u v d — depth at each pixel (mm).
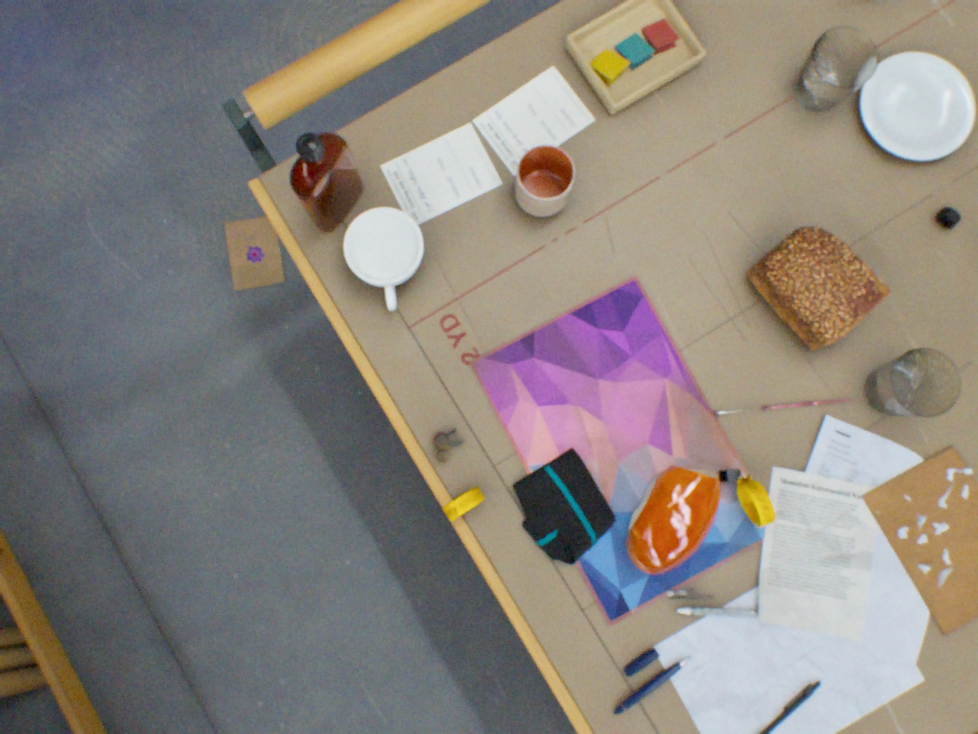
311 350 2070
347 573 1993
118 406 2052
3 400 2055
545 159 1164
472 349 1157
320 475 2026
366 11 2197
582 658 1098
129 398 2055
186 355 2069
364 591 1987
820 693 1090
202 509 2016
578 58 1195
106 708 1952
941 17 1223
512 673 1960
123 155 2143
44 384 2060
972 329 1158
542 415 1142
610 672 1096
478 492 1082
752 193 1187
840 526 1119
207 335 2076
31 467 2032
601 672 1096
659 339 1156
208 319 2082
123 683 1960
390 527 2008
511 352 1154
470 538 1121
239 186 2130
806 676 1094
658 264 1173
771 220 1181
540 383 1148
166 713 1950
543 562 1116
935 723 1085
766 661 1096
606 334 1157
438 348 1157
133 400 2054
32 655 1926
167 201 2125
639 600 1107
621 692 1092
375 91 2165
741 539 1117
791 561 1113
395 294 1151
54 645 1906
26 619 1862
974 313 1161
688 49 1211
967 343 1155
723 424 1141
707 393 1147
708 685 1092
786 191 1187
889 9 1225
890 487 1124
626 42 1207
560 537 1108
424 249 1177
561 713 1947
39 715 1951
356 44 1142
